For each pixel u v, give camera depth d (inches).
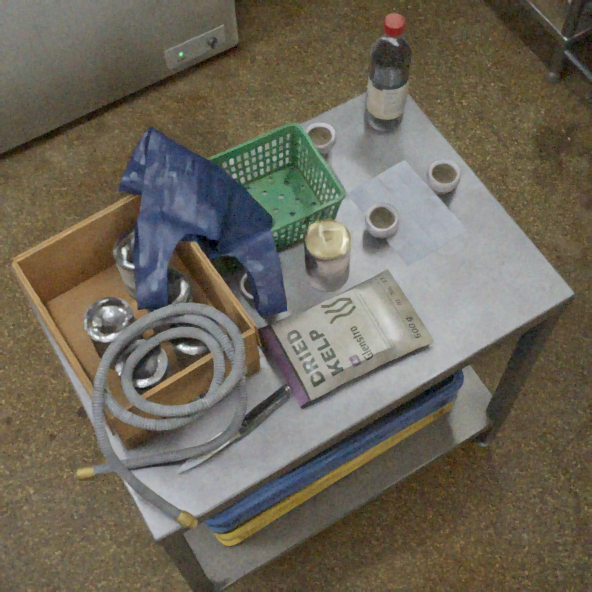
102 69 99.43
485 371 90.72
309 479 73.69
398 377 57.53
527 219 98.69
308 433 55.92
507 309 59.61
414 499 84.98
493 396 77.43
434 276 60.78
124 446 55.68
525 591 81.12
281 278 57.74
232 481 54.61
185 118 105.41
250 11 112.80
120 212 57.14
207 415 56.52
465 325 59.12
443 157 65.14
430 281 60.61
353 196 63.69
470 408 80.66
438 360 58.02
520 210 99.22
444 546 82.99
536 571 81.90
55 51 93.90
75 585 81.79
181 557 59.44
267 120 105.15
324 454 75.00
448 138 103.70
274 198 63.54
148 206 55.63
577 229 98.05
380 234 60.60
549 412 88.70
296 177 64.32
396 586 81.44
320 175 61.37
